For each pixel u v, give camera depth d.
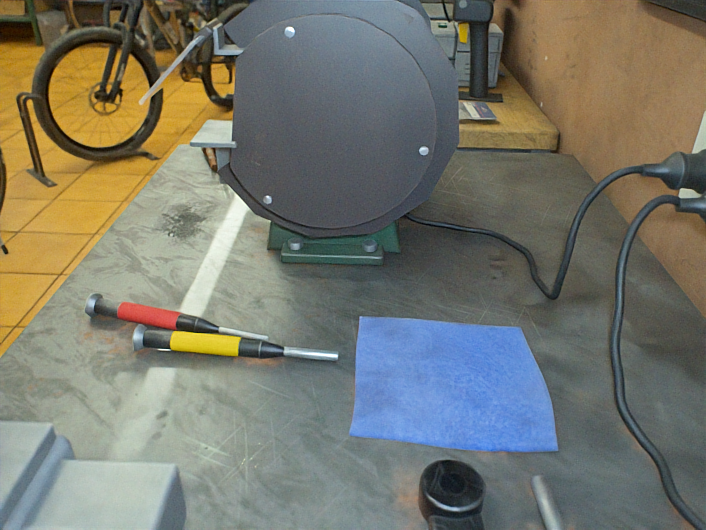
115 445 0.426
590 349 0.527
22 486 0.290
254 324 0.552
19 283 2.276
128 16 5.869
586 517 0.380
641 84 0.753
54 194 2.981
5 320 2.073
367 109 0.502
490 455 0.423
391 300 0.589
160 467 0.316
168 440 0.430
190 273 0.627
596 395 0.477
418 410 0.458
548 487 0.382
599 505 0.388
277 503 0.386
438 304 0.584
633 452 0.427
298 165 0.530
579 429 0.445
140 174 3.220
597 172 0.888
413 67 0.484
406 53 0.479
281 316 0.563
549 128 1.067
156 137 3.740
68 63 5.459
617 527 0.374
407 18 0.490
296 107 0.504
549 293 0.584
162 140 3.694
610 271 0.643
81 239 2.583
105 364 0.501
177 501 0.317
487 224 0.735
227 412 0.455
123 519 0.288
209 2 3.650
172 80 4.977
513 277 0.629
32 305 2.154
